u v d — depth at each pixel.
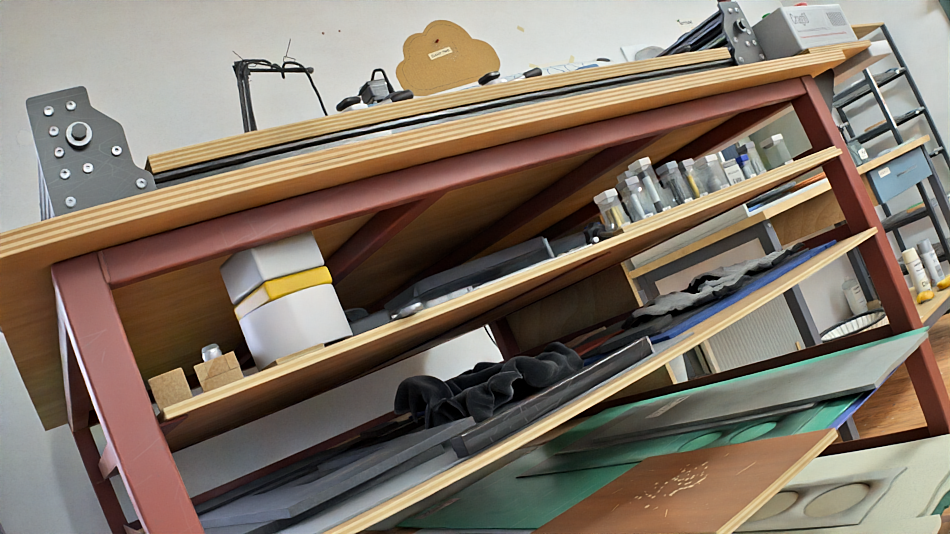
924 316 2.468
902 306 1.092
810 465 1.244
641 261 2.544
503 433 0.664
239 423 1.436
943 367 2.595
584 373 0.741
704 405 1.207
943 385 1.091
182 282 0.752
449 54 2.525
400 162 0.678
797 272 0.981
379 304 1.722
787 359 1.309
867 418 2.515
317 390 1.410
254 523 0.682
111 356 0.515
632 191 0.984
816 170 2.701
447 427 0.761
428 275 1.513
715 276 1.242
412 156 0.676
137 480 0.497
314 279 0.656
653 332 0.961
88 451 1.393
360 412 1.978
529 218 1.223
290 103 2.160
